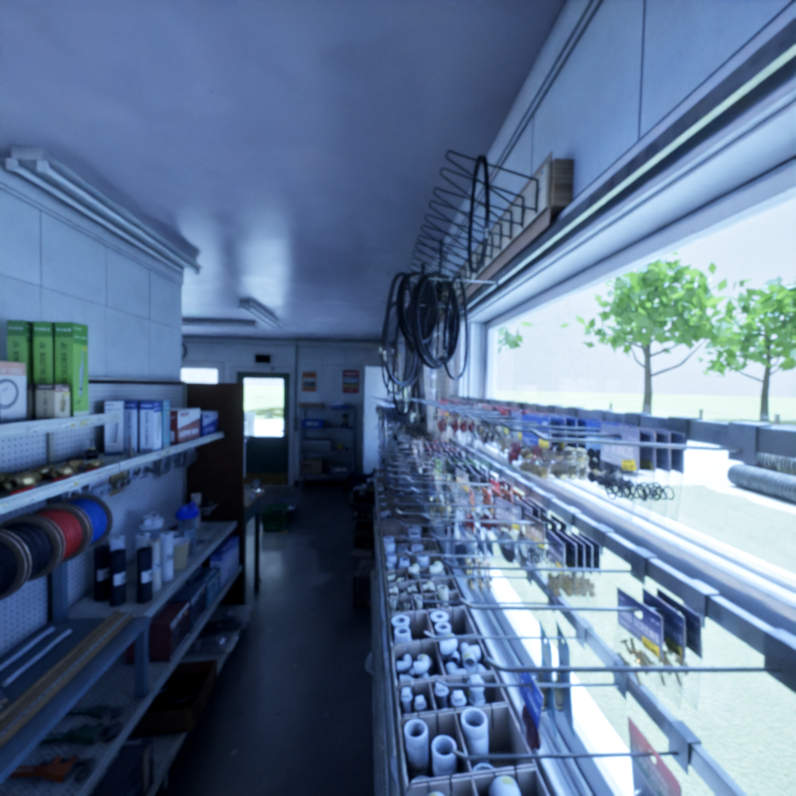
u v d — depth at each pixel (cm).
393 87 104.5
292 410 695.2
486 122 117.4
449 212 178.0
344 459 708.3
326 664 254.3
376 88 105.0
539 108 95.7
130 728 155.5
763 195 49.3
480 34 88.3
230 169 146.2
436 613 132.8
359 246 223.7
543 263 88.6
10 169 134.0
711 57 47.3
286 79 102.6
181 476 282.1
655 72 56.6
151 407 196.4
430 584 152.7
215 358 681.9
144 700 167.0
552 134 88.5
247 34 89.6
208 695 205.1
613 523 70.0
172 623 191.9
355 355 702.8
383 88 104.9
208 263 261.5
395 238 210.5
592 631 62.4
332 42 91.2
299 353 694.1
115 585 177.7
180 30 89.0
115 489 199.5
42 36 91.3
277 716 213.6
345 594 340.3
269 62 97.3
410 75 100.4
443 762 81.5
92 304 192.9
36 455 157.6
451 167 141.7
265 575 371.1
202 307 414.0
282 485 702.6
